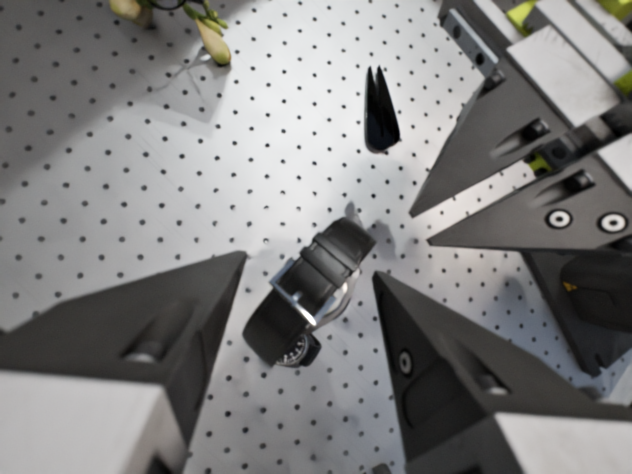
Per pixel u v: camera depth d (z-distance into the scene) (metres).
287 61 0.274
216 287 0.068
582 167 0.089
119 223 0.236
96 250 0.232
